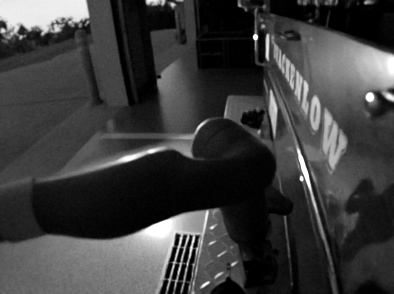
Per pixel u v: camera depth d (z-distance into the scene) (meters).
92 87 3.126
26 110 3.474
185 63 4.979
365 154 0.229
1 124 3.064
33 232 0.183
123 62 2.832
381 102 0.136
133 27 3.018
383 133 0.193
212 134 0.263
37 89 4.654
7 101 4.181
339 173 0.302
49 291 1.001
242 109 1.407
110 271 1.116
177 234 1.328
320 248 0.354
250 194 0.247
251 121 1.214
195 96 3.166
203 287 0.538
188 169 0.216
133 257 1.192
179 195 0.212
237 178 0.228
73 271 1.107
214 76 3.939
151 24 14.436
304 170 0.468
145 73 3.544
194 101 3.012
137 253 1.214
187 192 0.215
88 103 3.344
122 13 2.526
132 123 2.599
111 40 2.629
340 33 0.285
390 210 0.176
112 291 1.020
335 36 0.300
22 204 0.173
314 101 0.424
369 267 0.198
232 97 1.585
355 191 0.249
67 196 0.180
